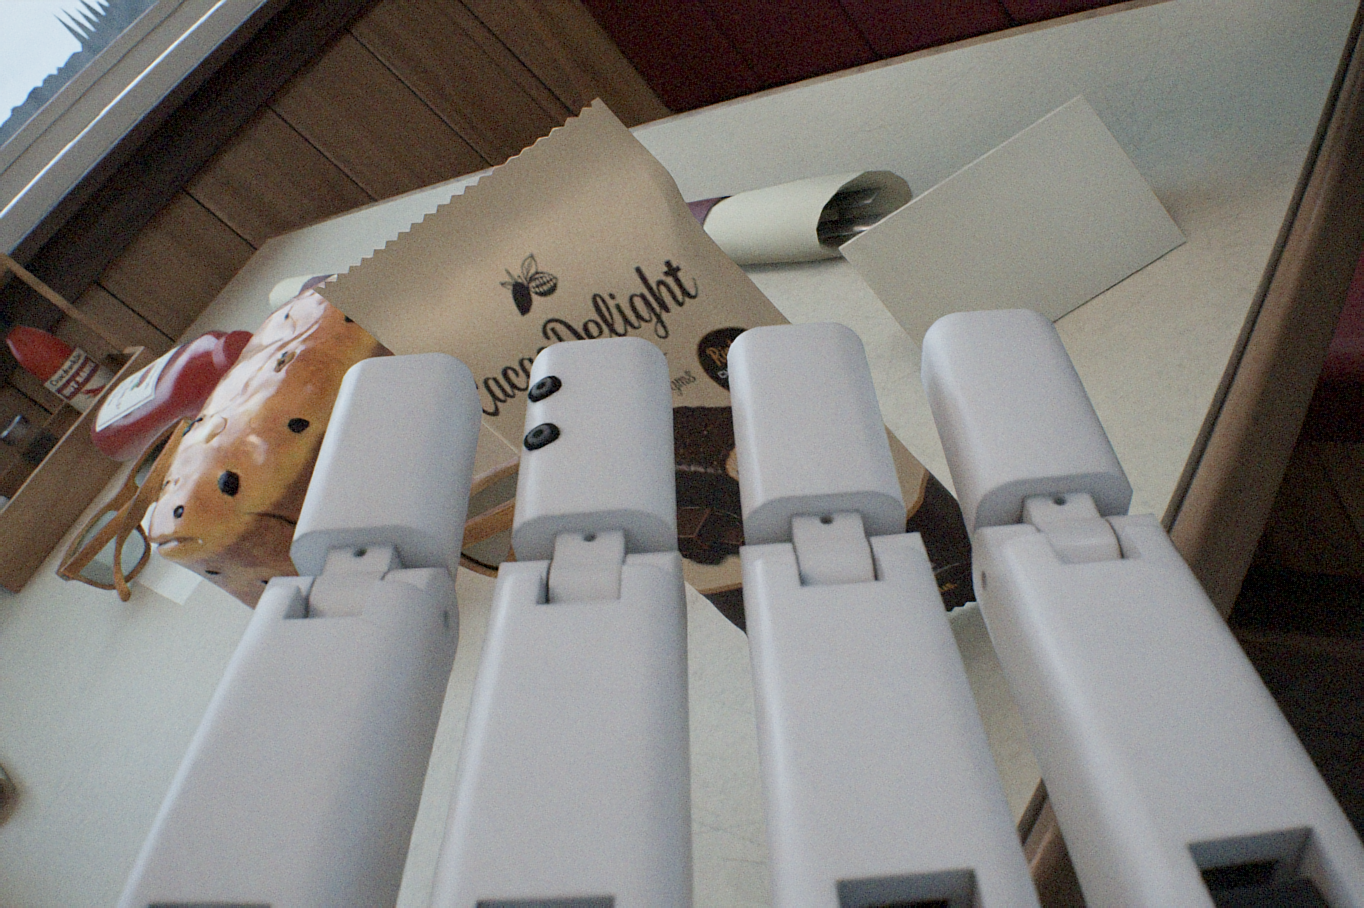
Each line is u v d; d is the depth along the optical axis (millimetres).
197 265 1217
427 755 90
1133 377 336
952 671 81
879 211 479
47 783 622
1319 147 357
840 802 70
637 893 65
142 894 66
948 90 526
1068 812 77
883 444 108
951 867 65
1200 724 73
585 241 230
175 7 1213
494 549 490
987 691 294
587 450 108
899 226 369
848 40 1282
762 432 109
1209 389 315
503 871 67
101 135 1143
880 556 94
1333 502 875
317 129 1296
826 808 70
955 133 495
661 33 1430
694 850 315
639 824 70
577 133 220
